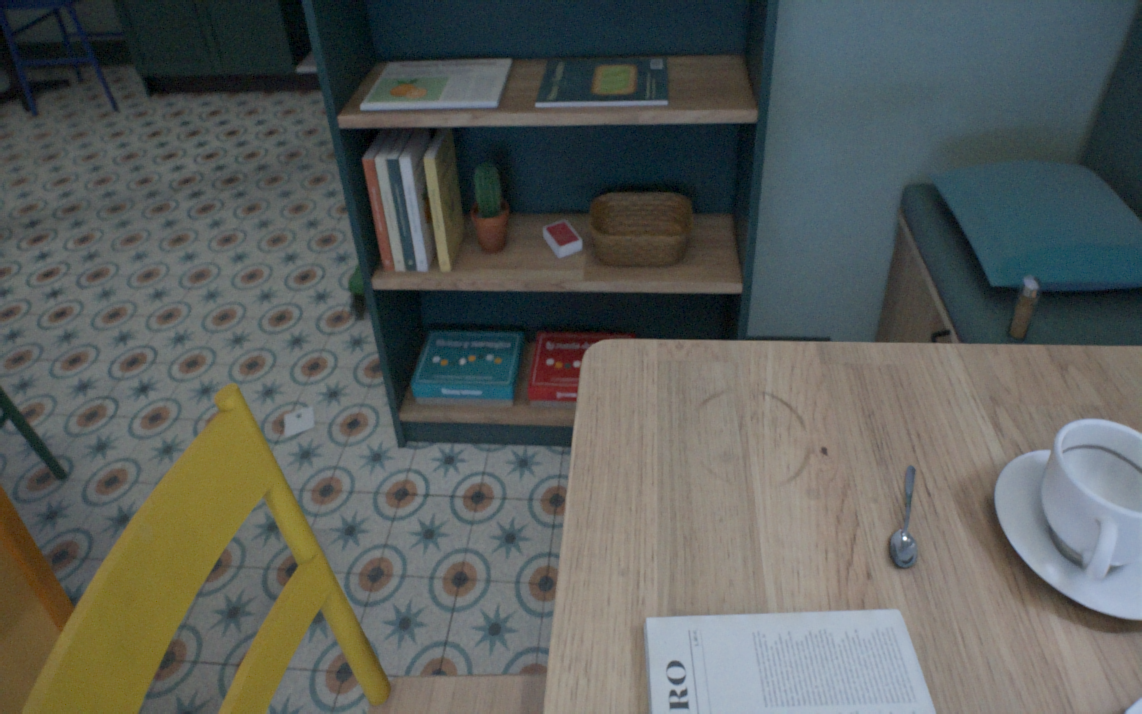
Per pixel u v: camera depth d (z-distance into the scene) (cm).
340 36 143.3
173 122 341.8
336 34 141.5
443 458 181.6
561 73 149.7
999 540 59.5
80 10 389.9
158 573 57.9
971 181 141.6
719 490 64.7
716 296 183.6
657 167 168.0
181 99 361.9
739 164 161.4
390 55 161.0
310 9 131.8
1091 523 53.1
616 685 52.6
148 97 365.7
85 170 310.3
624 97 139.2
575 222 172.9
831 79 155.5
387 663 143.7
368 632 148.7
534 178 172.3
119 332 226.6
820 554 59.5
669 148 165.4
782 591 57.3
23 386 210.5
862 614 54.2
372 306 163.5
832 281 179.6
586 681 53.0
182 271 249.5
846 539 60.4
